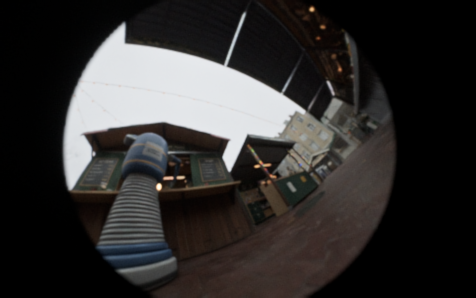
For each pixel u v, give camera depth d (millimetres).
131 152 749
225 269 363
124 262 224
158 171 850
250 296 135
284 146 4405
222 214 1558
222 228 1370
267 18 947
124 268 210
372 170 364
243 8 790
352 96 2251
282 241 447
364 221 148
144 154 793
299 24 1010
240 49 1271
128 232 353
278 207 2205
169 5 568
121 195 500
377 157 433
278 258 284
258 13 878
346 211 278
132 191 558
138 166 701
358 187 369
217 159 2515
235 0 697
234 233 1357
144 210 522
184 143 2624
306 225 473
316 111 3030
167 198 1351
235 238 1296
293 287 113
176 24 773
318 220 421
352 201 305
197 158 2320
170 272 334
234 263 413
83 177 880
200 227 1279
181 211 1364
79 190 669
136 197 542
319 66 1820
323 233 265
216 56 1151
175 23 757
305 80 2019
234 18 896
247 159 4098
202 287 225
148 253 333
